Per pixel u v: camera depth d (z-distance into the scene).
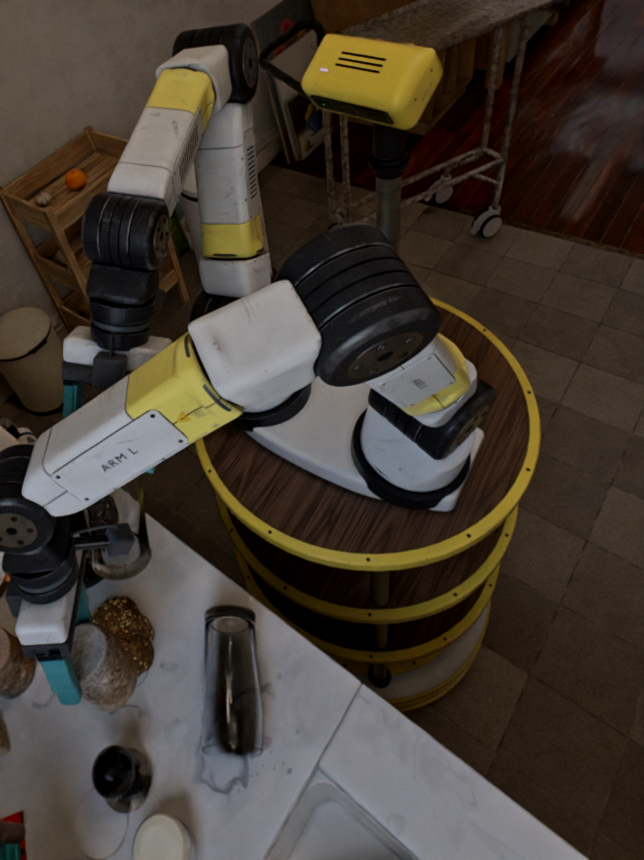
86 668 0.666
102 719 0.809
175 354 0.481
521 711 1.408
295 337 0.451
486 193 2.740
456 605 1.201
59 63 2.144
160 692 0.817
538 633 1.510
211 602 0.887
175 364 0.478
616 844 1.227
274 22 2.919
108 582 0.940
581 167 2.729
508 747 1.367
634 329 2.074
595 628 1.492
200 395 0.462
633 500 1.685
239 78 0.793
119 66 2.346
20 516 0.523
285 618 1.251
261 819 0.702
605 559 1.595
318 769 0.756
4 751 0.797
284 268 0.483
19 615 0.589
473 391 0.725
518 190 2.708
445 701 1.451
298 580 1.079
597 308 2.167
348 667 1.371
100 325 0.624
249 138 0.867
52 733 0.810
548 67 3.389
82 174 2.102
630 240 2.361
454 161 2.515
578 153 2.803
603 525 1.655
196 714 0.791
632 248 2.331
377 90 0.701
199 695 0.805
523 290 2.297
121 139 2.172
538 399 1.964
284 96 3.059
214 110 0.767
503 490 0.895
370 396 0.812
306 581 1.075
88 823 0.733
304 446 0.963
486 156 2.933
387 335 0.433
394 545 0.872
